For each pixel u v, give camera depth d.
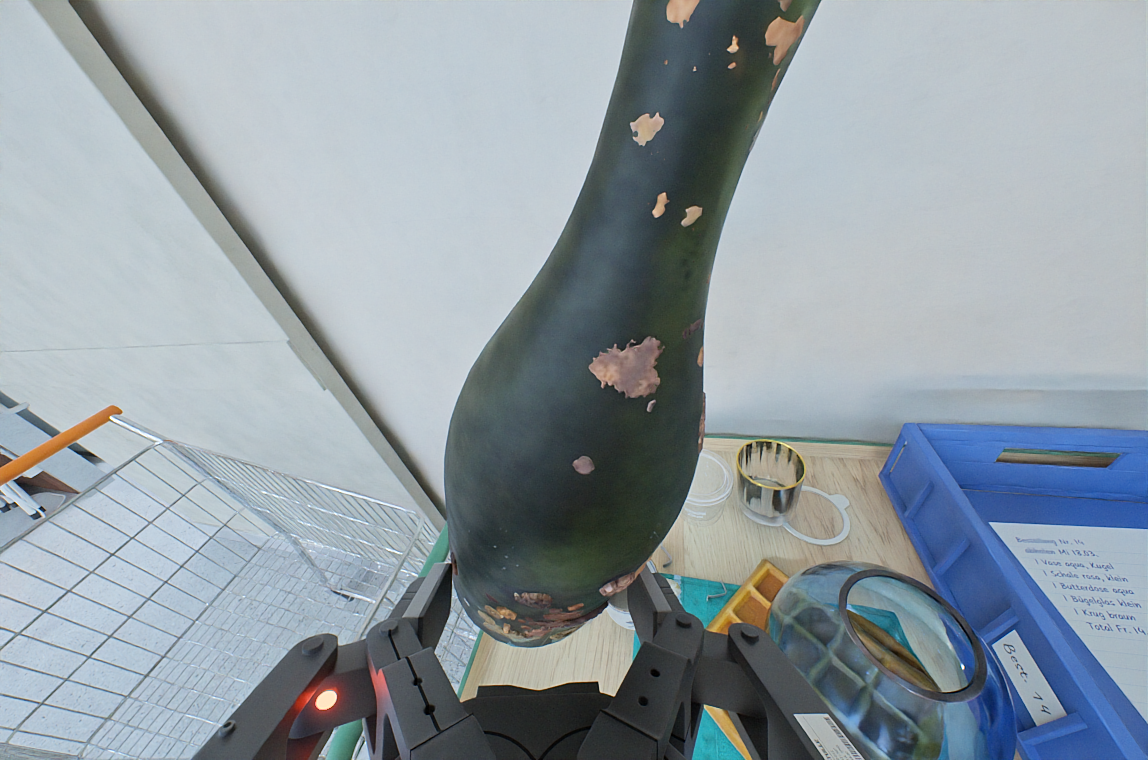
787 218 0.438
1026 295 0.430
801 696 0.088
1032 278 0.418
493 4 0.380
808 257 0.459
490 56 0.408
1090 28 0.302
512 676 0.407
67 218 0.623
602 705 0.086
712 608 0.420
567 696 0.088
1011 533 0.417
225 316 0.689
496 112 0.440
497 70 0.414
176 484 1.412
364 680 0.100
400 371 0.787
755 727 0.100
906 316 0.476
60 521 2.076
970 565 0.353
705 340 0.567
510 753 0.075
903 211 0.408
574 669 0.402
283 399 0.828
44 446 0.762
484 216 0.526
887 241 0.429
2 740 1.228
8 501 2.210
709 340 0.565
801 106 0.373
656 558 0.480
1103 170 0.351
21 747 0.674
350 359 0.802
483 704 0.086
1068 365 0.467
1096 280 0.406
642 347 0.075
